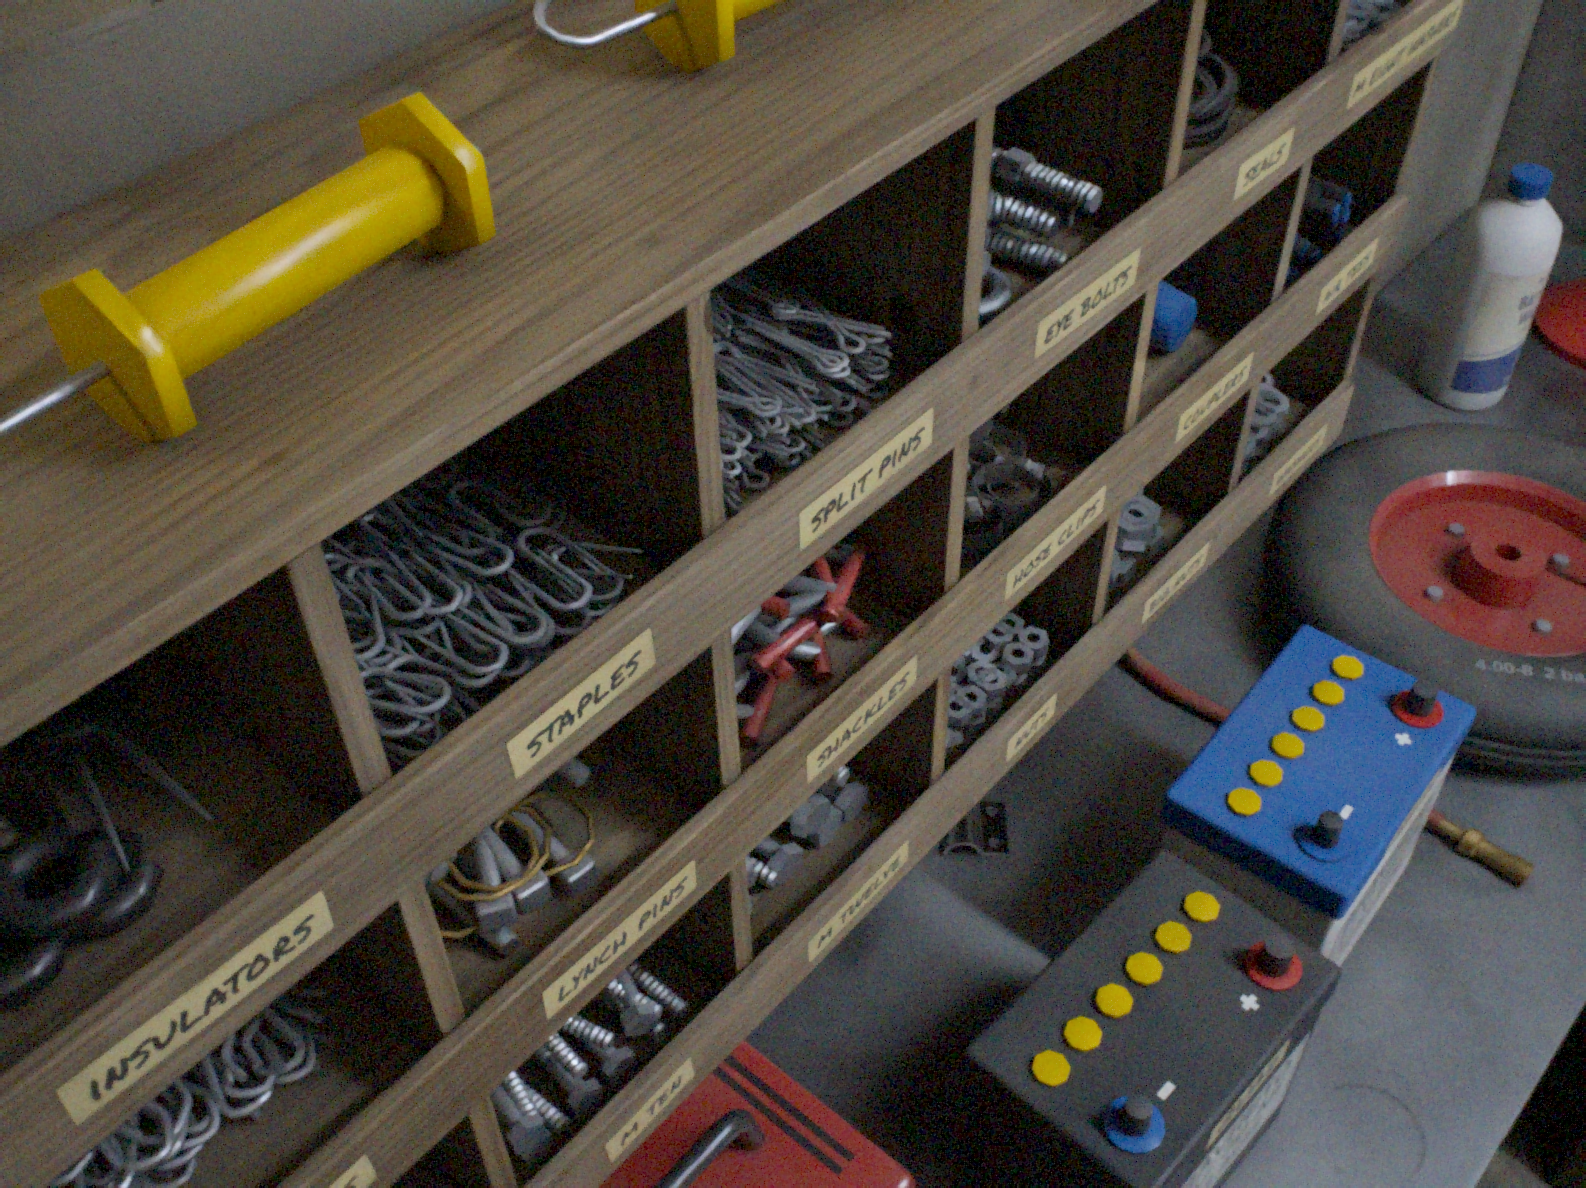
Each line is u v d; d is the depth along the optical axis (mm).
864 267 697
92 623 412
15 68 521
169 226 543
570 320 501
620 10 650
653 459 592
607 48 628
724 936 795
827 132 579
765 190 552
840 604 769
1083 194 747
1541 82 1791
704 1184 895
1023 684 985
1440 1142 1083
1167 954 976
